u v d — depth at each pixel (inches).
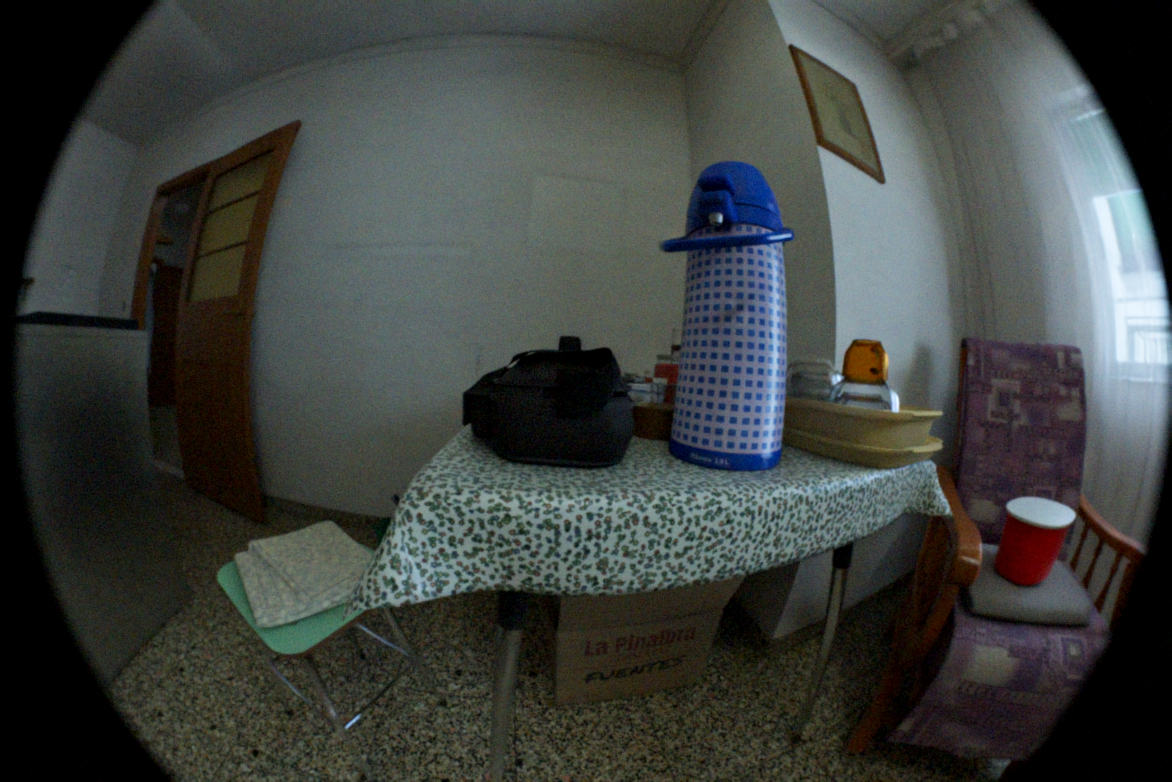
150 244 34.14
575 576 9.70
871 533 12.22
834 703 18.13
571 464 12.97
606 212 55.40
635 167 55.76
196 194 67.35
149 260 35.39
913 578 23.19
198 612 15.40
